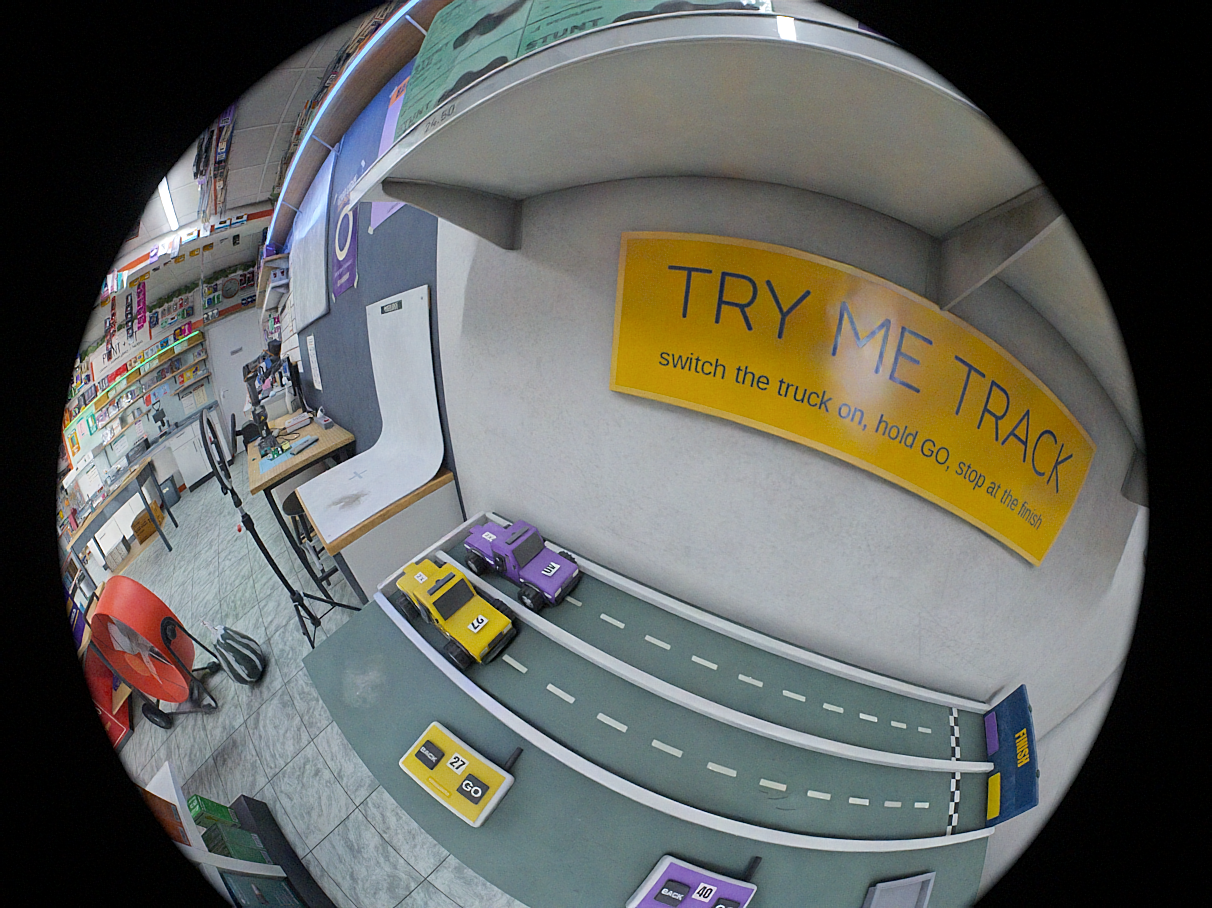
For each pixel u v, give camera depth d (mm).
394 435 734
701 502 397
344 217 447
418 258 418
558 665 386
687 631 443
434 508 654
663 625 452
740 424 323
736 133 100
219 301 1201
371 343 617
